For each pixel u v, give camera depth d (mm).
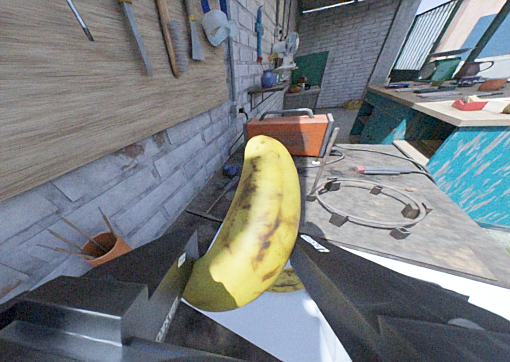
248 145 151
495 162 812
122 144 327
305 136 693
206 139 678
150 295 54
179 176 550
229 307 84
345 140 2423
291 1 2144
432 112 938
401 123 1242
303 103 3113
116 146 317
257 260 83
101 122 286
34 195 240
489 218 972
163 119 415
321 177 606
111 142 307
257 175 113
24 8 191
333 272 63
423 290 53
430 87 1427
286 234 88
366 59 3481
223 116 806
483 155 814
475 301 260
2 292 227
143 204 430
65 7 222
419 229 372
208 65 563
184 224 504
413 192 469
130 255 84
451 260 310
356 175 584
